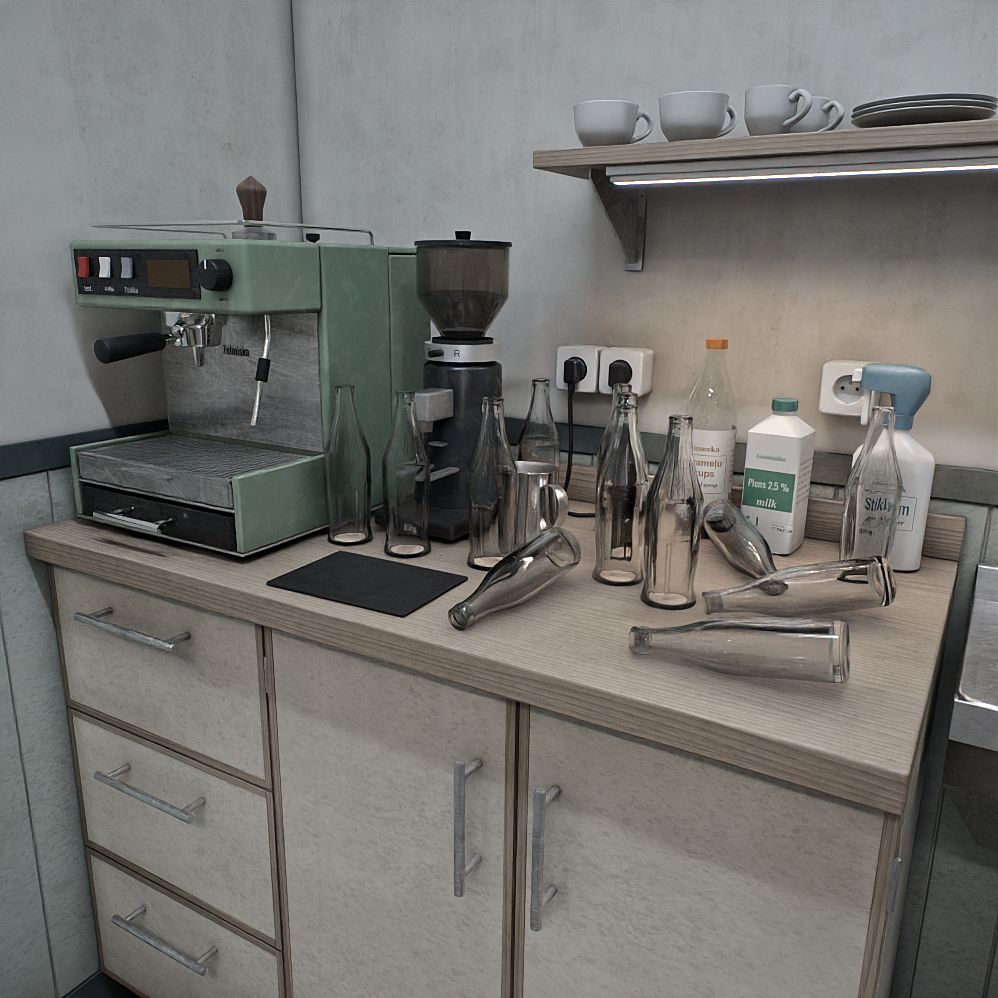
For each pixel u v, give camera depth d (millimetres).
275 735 1085
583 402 1395
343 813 1053
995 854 1219
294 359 1193
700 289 1257
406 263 1286
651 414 1339
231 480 1073
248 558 1122
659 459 1340
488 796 925
